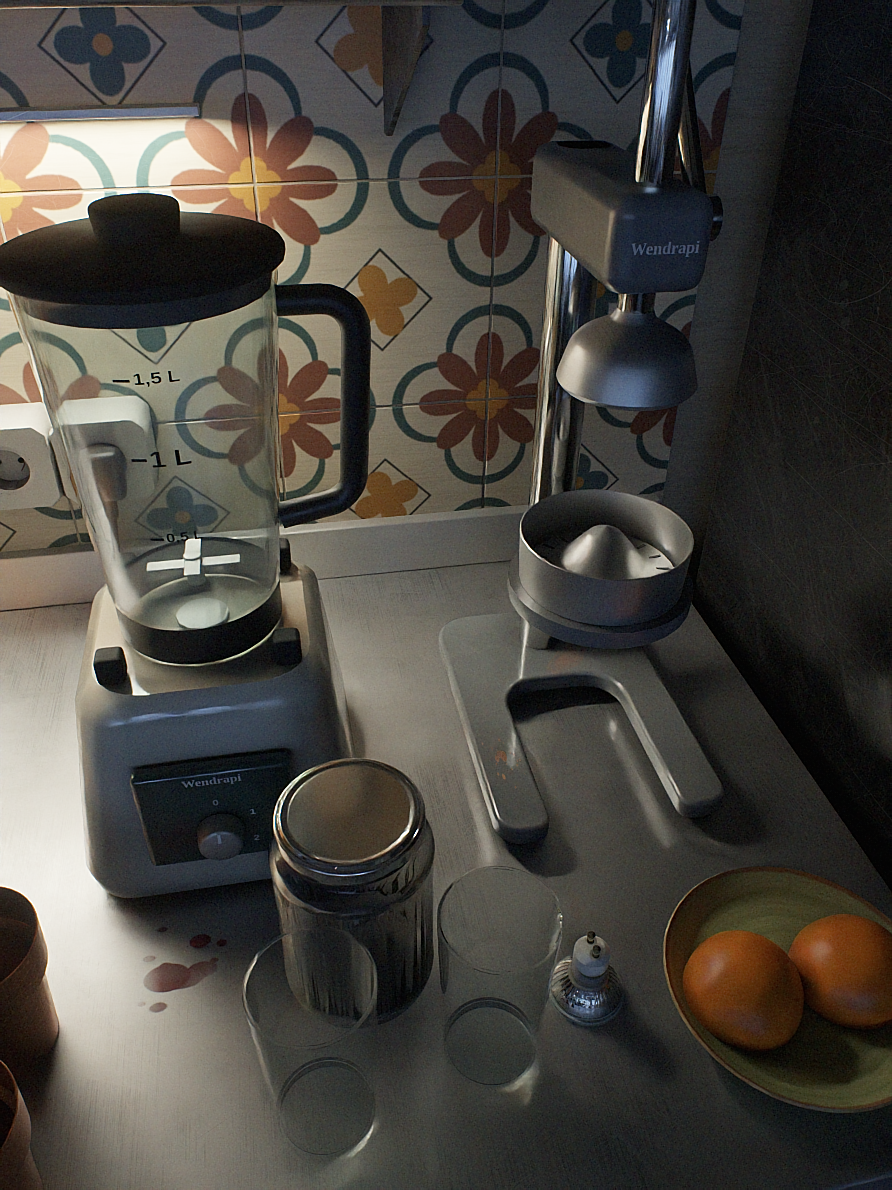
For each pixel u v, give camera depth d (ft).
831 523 2.480
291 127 2.400
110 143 2.340
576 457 2.395
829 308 2.387
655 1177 1.653
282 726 1.933
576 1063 1.823
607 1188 1.638
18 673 2.759
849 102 2.214
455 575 3.206
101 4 1.592
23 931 1.789
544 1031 1.877
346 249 2.605
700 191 1.658
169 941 2.034
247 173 2.443
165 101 2.310
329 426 2.905
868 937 1.882
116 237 1.546
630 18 2.402
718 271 2.866
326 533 3.073
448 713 2.641
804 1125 1.728
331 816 1.671
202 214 1.791
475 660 2.690
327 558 3.130
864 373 2.274
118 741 1.877
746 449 2.888
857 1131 1.719
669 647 2.896
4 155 2.309
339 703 2.091
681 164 1.851
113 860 2.009
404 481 3.069
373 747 2.528
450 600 3.086
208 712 1.897
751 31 2.485
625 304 1.789
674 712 2.520
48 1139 1.692
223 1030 1.870
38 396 2.675
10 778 2.418
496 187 2.589
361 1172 1.656
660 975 1.981
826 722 2.601
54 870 2.183
